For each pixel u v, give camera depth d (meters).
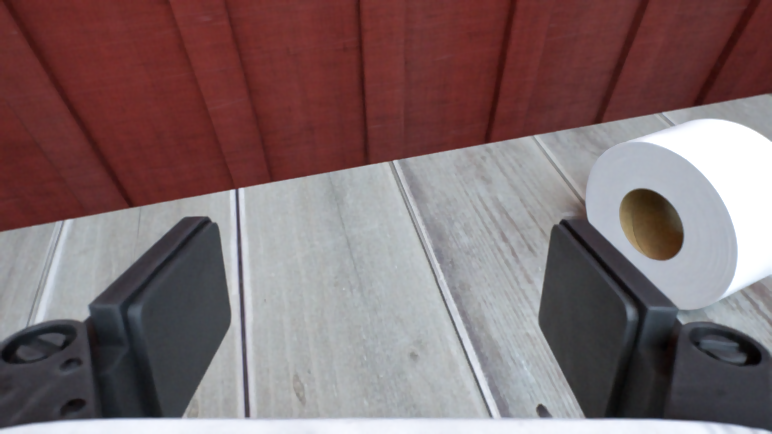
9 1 0.360
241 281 0.383
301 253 0.403
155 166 0.508
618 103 0.601
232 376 0.326
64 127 0.435
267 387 0.321
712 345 0.068
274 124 0.508
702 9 0.542
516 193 0.454
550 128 0.623
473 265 0.393
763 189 0.285
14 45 0.373
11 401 0.055
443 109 0.553
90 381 0.059
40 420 0.053
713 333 0.072
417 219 0.430
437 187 0.460
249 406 0.312
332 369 0.330
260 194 0.455
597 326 0.085
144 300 0.074
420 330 0.351
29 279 0.385
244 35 0.430
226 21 0.403
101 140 0.469
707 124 0.329
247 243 0.411
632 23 0.531
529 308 0.364
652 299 0.074
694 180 0.292
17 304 0.368
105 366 0.069
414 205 0.443
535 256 0.400
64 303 0.368
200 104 0.469
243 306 0.366
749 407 0.056
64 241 0.414
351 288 0.378
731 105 0.559
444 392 0.318
